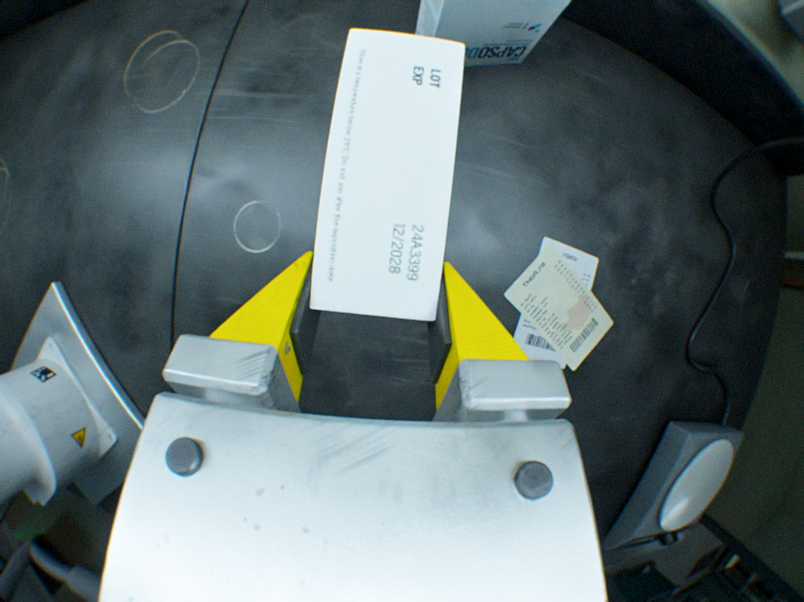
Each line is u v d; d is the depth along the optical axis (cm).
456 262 23.9
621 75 22.5
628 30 19.6
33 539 115.4
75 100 18.4
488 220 23.6
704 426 26.7
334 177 8.1
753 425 87.5
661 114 23.3
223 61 20.2
